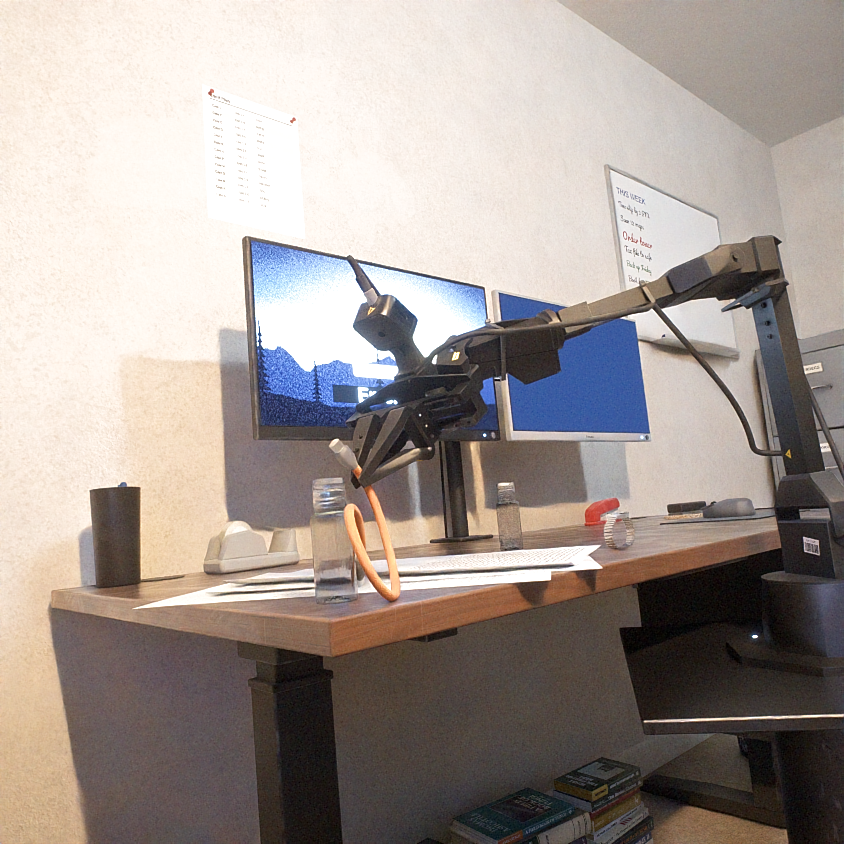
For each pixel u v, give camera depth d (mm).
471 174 1849
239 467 1278
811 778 676
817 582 684
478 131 1898
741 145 3164
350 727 1345
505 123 1986
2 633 992
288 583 761
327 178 1522
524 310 1510
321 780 812
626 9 2351
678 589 1580
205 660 1180
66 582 1058
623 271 2257
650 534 1092
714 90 2880
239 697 1209
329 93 1564
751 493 2662
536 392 1493
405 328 642
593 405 1626
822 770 667
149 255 1227
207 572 1083
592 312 735
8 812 961
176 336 1237
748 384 2798
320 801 807
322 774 814
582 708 1809
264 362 1066
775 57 2685
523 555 847
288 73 1495
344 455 581
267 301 1086
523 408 1456
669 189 2606
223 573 1059
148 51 1285
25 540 1030
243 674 1221
